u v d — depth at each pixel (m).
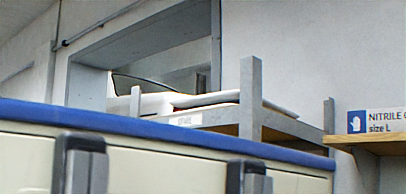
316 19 1.045
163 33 1.815
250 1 1.263
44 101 2.522
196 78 7.129
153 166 0.283
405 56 0.813
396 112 0.710
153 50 2.055
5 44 3.480
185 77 7.704
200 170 0.299
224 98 0.927
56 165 0.246
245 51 1.287
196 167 0.297
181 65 7.258
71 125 0.259
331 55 1.008
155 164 0.283
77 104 2.385
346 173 0.970
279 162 0.339
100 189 0.236
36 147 0.250
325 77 1.028
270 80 1.199
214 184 0.305
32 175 0.250
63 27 2.497
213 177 0.304
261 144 0.326
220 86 1.377
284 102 1.153
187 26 1.702
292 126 0.867
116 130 0.271
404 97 0.823
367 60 0.911
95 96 2.448
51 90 2.546
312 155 0.355
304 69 1.089
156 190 0.284
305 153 0.351
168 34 1.820
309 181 0.352
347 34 0.959
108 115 0.270
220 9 1.378
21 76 3.056
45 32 2.686
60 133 0.249
